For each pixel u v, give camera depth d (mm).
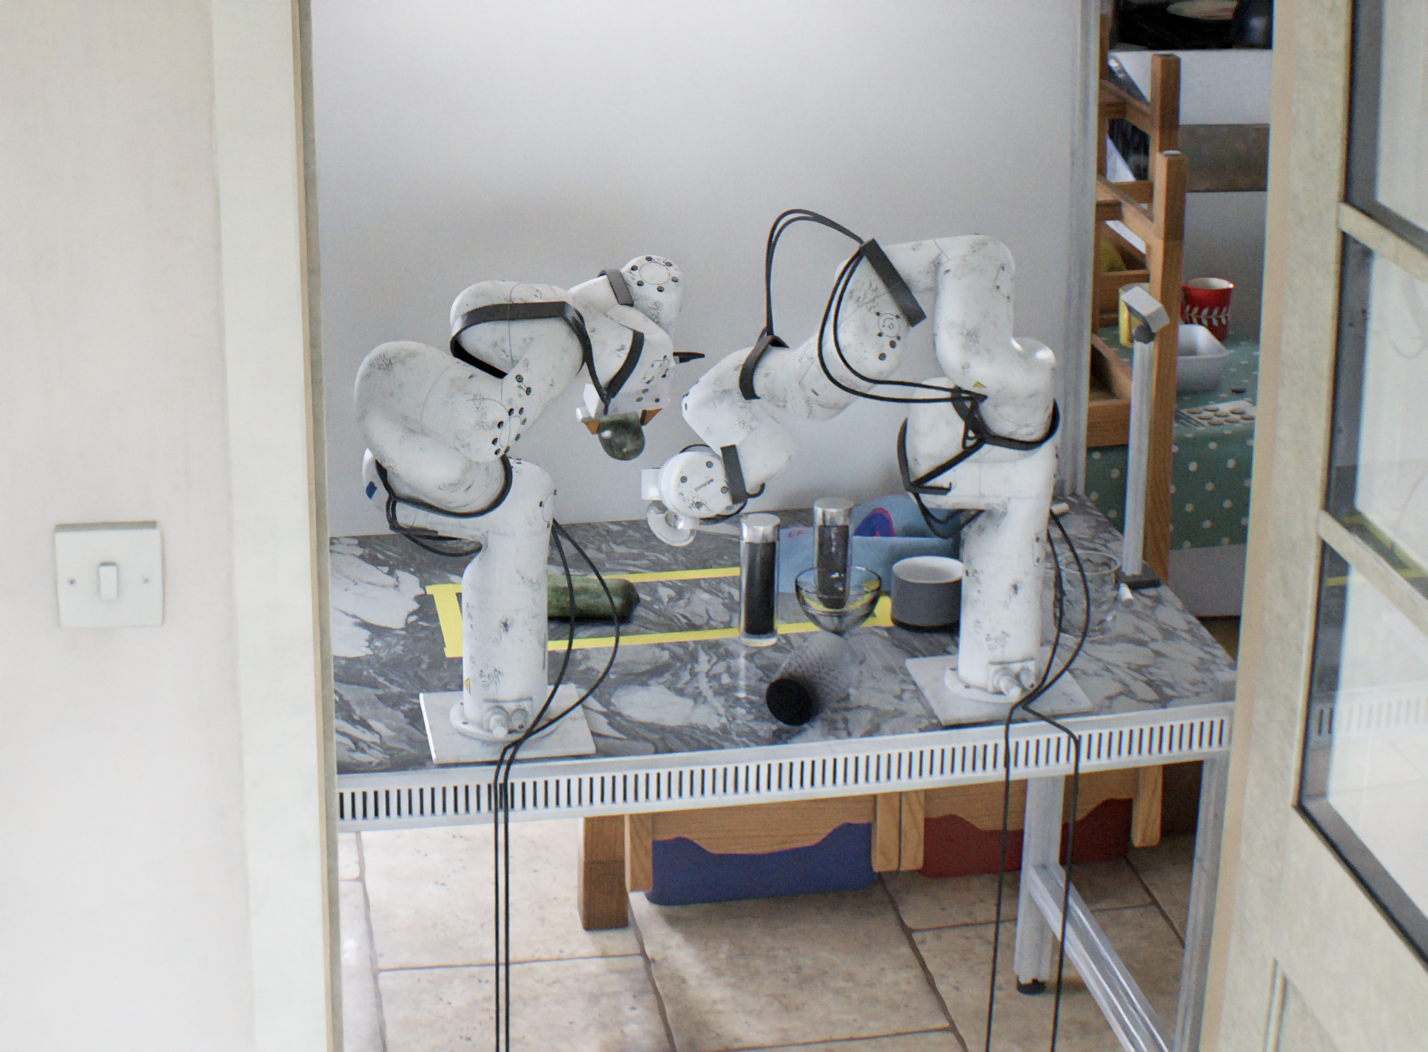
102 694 2349
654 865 4319
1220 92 5369
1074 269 3781
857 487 3855
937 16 3740
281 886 2369
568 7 3715
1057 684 3194
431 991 4097
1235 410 4217
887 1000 3982
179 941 2395
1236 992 2411
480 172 3750
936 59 3750
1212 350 4387
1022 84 3762
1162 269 3972
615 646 3163
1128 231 5434
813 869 4323
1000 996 3965
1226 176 5101
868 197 3780
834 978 4060
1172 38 6279
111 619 2311
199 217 2278
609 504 3842
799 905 4299
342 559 3747
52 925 2388
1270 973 2329
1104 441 4048
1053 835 3913
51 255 2279
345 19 3705
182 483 2318
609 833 4230
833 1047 3862
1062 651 3311
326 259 3762
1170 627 3357
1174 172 3942
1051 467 3126
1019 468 3119
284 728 2343
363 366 2913
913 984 4022
